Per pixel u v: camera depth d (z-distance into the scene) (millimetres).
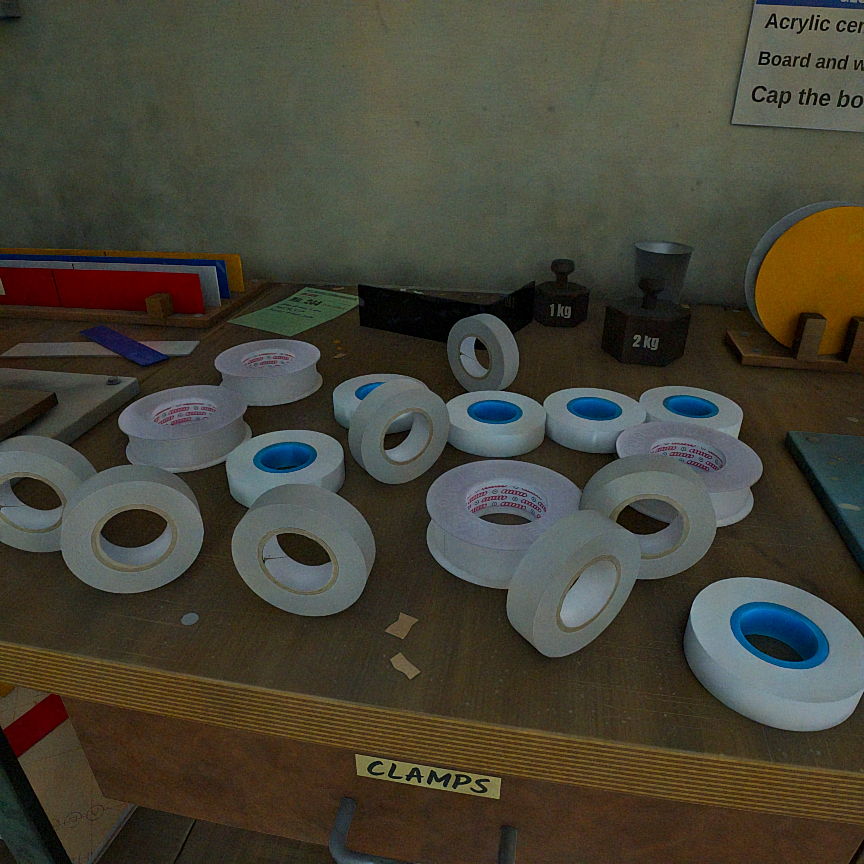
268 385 574
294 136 864
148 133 897
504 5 750
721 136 772
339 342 722
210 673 312
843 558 387
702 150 784
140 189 938
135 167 923
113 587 353
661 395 552
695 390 562
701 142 780
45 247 1010
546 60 770
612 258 864
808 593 333
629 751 278
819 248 614
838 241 608
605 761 284
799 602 327
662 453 474
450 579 373
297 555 392
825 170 768
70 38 854
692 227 827
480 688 304
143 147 908
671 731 282
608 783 291
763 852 349
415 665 317
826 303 636
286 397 586
